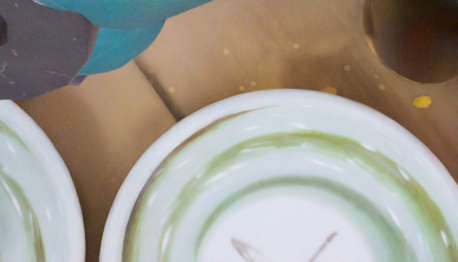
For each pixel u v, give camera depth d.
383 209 0.254
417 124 0.273
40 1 0.077
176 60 0.266
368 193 0.255
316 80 0.271
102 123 0.259
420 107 0.274
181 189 0.245
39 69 0.087
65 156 0.256
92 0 0.076
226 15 0.271
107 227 0.229
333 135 0.251
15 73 0.088
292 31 0.274
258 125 0.247
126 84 0.262
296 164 0.253
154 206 0.240
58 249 0.231
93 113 0.259
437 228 0.249
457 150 0.274
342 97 0.246
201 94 0.265
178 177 0.243
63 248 0.229
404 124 0.273
